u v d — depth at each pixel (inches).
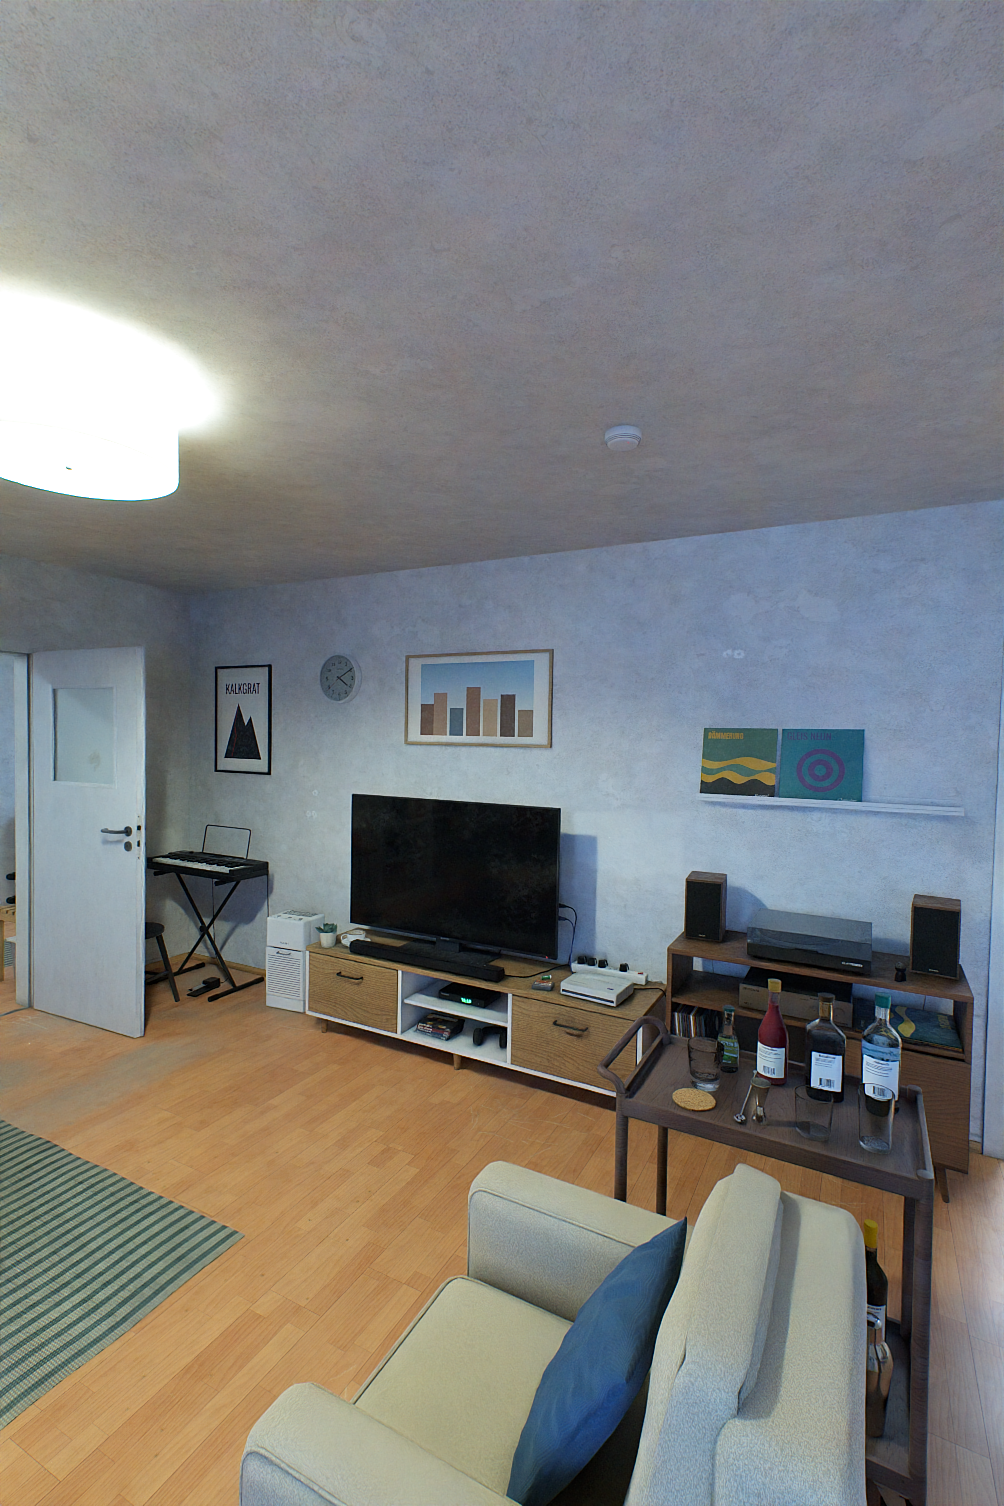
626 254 53.21
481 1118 114.15
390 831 145.80
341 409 79.23
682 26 36.51
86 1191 94.65
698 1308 35.93
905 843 111.64
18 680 155.35
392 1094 121.19
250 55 38.50
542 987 121.71
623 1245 54.78
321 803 168.54
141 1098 118.81
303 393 75.72
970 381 71.14
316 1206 92.56
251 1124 111.40
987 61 38.29
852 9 35.65
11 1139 106.40
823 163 44.81
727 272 55.08
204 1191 95.27
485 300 59.02
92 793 144.96
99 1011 145.66
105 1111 114.71
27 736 154.33
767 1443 31.32
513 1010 122.21
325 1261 83.11
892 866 112.56
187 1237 86.36
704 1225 43.51
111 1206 91.77
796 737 118.30
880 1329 59.00
